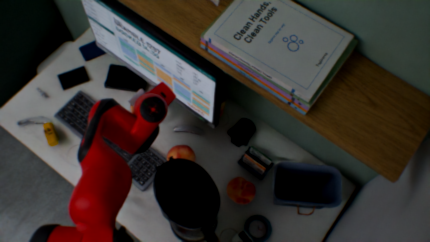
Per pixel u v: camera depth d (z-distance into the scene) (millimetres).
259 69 849
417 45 826
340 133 862
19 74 2057
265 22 892
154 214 1371
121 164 926
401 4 778
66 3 1895
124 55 1401
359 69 925
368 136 861
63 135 1472
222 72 1091
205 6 982
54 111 1509
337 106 886
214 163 1448
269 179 1431
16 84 2082
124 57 1415
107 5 1181
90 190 823
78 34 2124
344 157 1349
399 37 839
